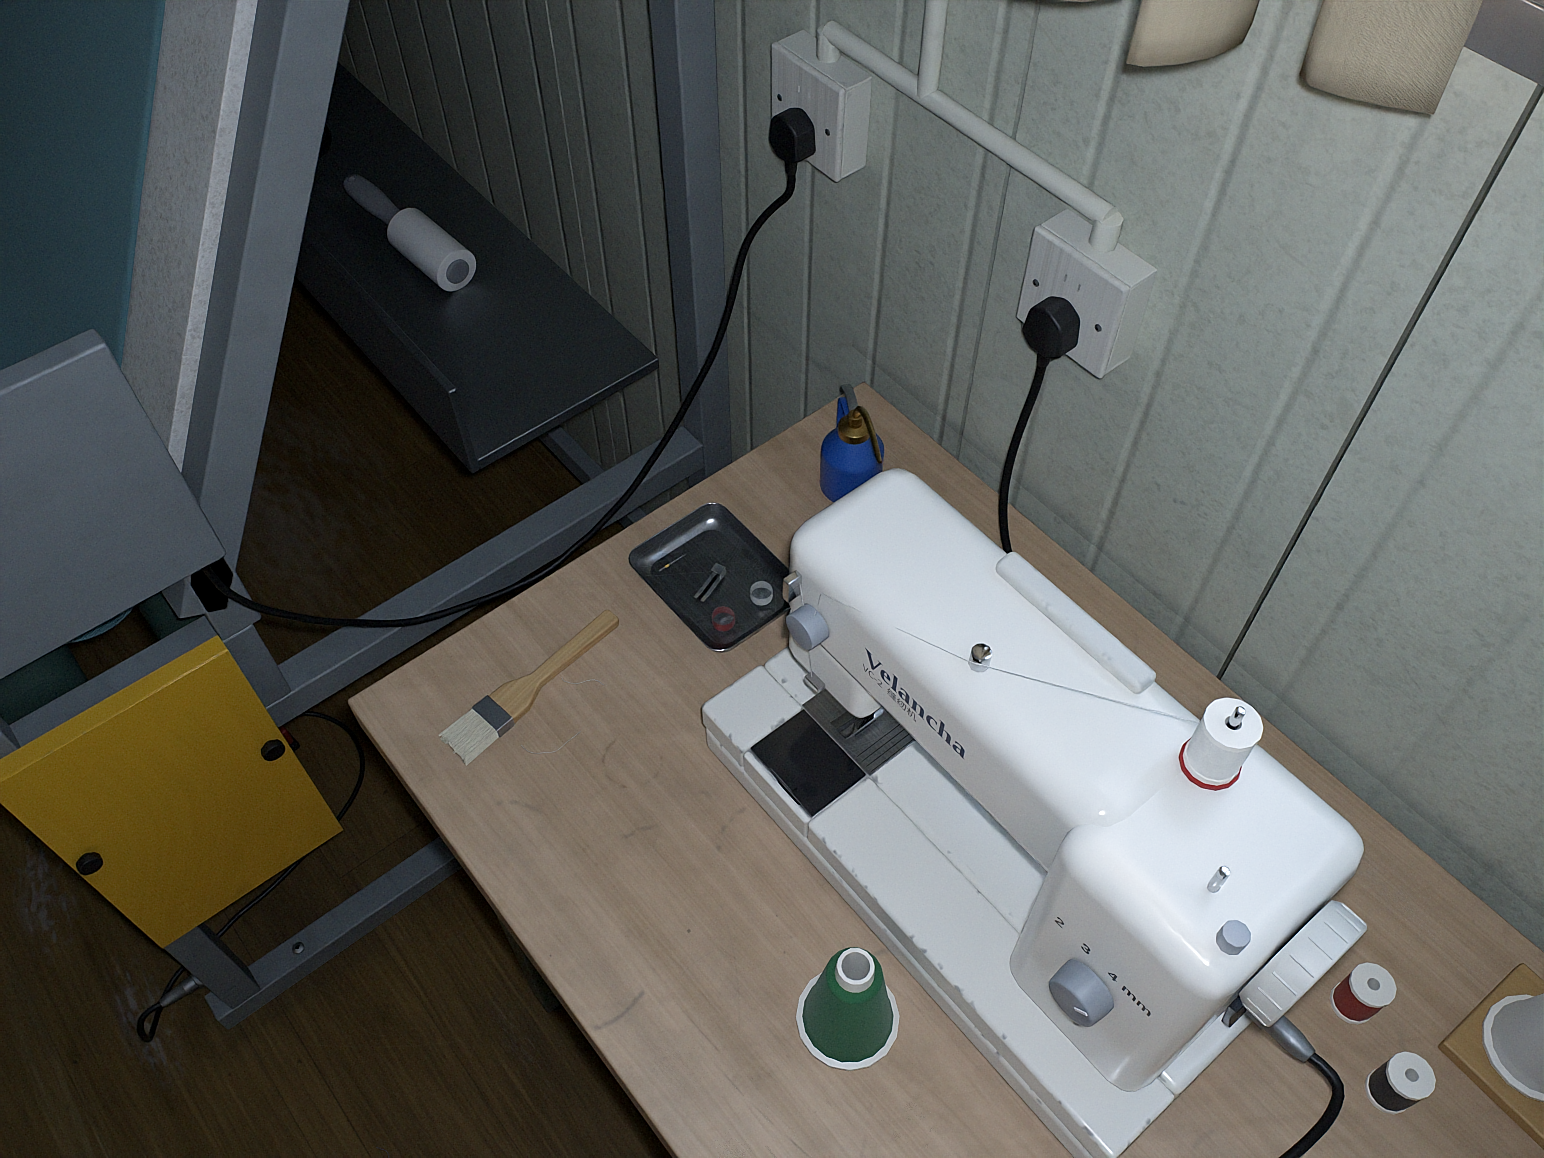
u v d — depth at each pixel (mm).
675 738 999
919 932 838
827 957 899
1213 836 654
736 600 1072
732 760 949
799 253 1230
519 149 1629
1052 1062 790
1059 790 671
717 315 1317
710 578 1079
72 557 965
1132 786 666
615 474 1427
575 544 1310
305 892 1715
